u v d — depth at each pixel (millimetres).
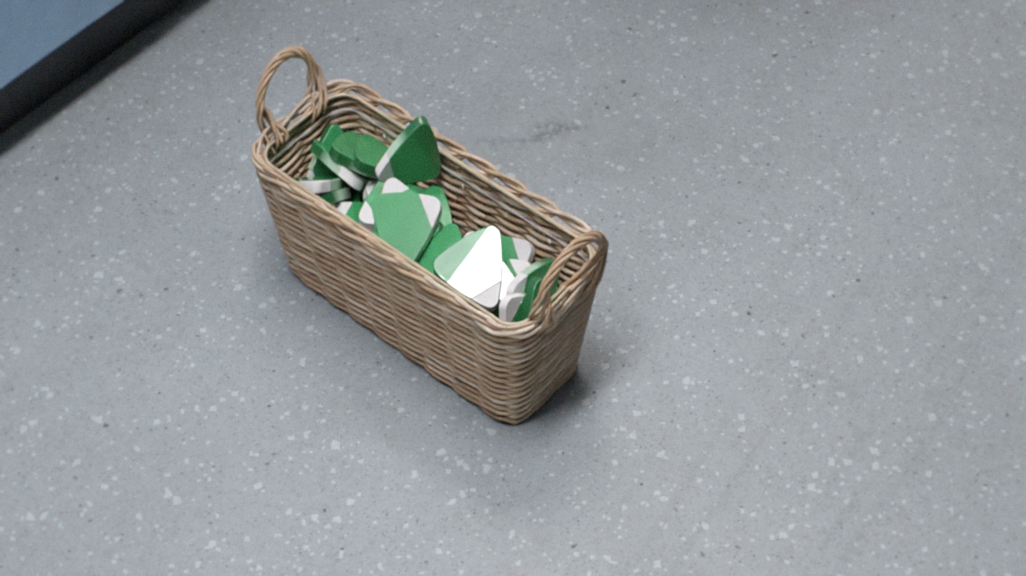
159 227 2601
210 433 2362
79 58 2801
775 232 2560
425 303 2328
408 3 2898
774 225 2568
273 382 2414
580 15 2867
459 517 2268
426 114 2733
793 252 2534
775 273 2511
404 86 2774
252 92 2776
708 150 2667
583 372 2410
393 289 2361
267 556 2238
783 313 2464
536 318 2264
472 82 2775
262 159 2461
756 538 2234
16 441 2361
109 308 2505
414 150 2420
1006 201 2585
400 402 2386
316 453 2337
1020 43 2801
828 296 2481
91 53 2815
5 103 2723
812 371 2399
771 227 2566
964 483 2275
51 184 2663
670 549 2228
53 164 2690
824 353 2417
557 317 2283
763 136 2683
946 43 2804
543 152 2674
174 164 2682
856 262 2519
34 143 2720
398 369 2422
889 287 2488
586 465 2313
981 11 2851
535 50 2817
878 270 2508
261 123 2732
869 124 2693
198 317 2490
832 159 2649
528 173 2648
